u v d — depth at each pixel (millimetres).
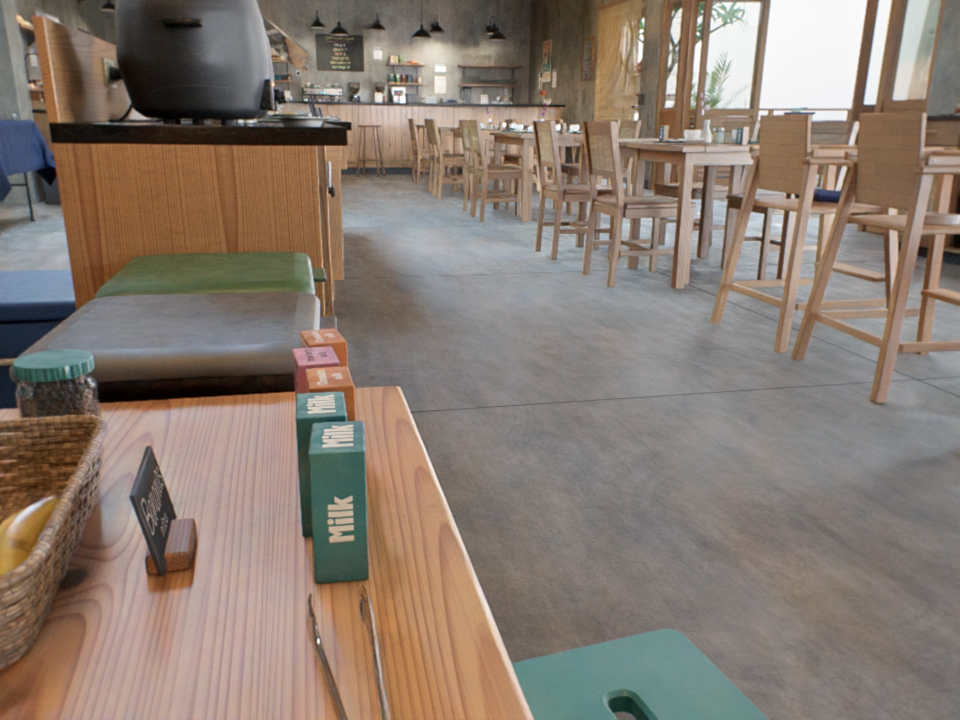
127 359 1022
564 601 1581
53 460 755
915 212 2608
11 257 5285
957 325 3742
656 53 10416
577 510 1947
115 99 2269
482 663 528
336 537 606
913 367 3104
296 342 1090
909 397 2769
